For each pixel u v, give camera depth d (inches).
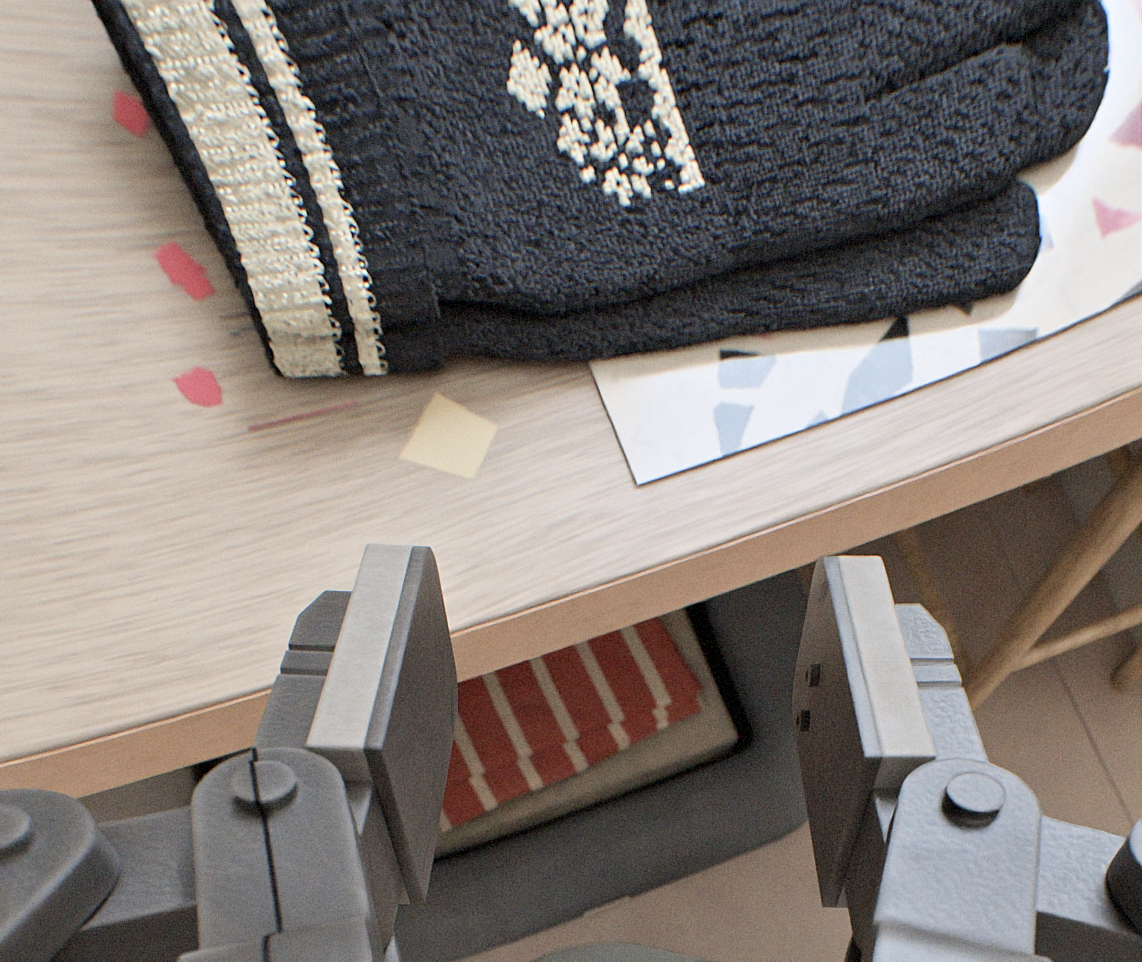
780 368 9.72
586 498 9.37
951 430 9.83
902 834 3.07
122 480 8.97
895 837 3.06
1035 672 41.87
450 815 35.08
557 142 9.22
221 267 9.38
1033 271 10.10
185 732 8.94
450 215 8.80
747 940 38.77
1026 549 42.79
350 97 8.78
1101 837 3.37
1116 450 37.39
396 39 8.99
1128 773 41.44
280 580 8.95
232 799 3.06
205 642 8.79
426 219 8.74
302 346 8.92
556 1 9.36
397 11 9.06
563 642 9.99
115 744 8.73
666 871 35.85
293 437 9.19
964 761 3.30
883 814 3.41
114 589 8.80
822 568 4.18
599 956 26.20
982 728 41.23
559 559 9.24
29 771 8.69
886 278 9.66
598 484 9.40
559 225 9.11
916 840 3.06
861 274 9.65
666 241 9.19
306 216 8.60
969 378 9.94
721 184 9.32
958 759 3.31
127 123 9.46
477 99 9.19
